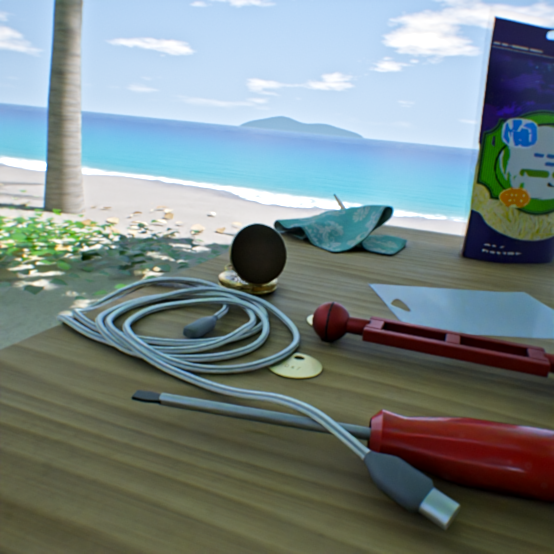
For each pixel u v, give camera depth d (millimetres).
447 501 179
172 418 232
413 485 183
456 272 553
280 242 408
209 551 162
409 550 170
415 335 328
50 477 188
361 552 168
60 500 177
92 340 304
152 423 227
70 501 177
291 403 222
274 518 179
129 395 248
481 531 182
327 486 197
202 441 218
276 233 406
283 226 683
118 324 330
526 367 289
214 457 208
